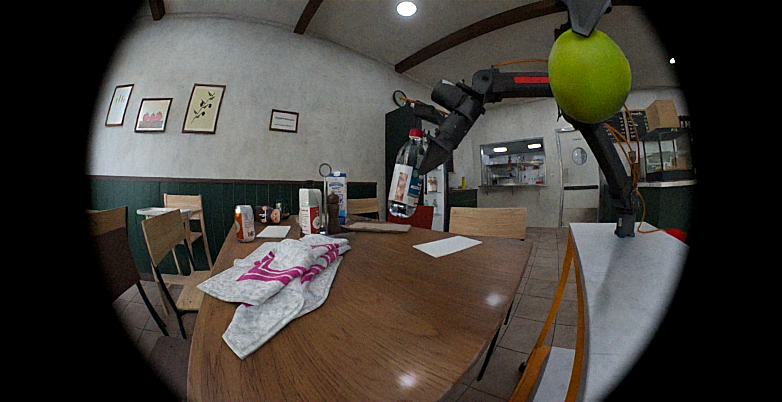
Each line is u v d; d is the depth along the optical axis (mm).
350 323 184
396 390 84
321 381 86
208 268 980
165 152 749
